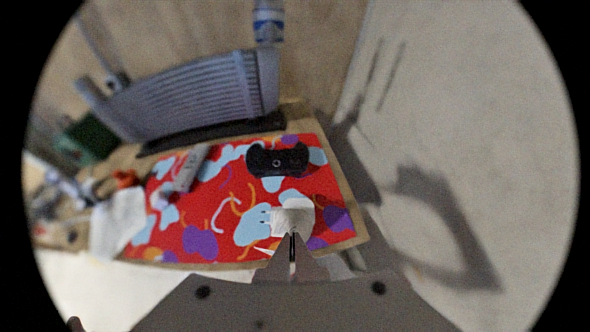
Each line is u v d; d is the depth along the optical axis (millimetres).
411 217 332
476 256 117
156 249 136
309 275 52
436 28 111
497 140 88
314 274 53
